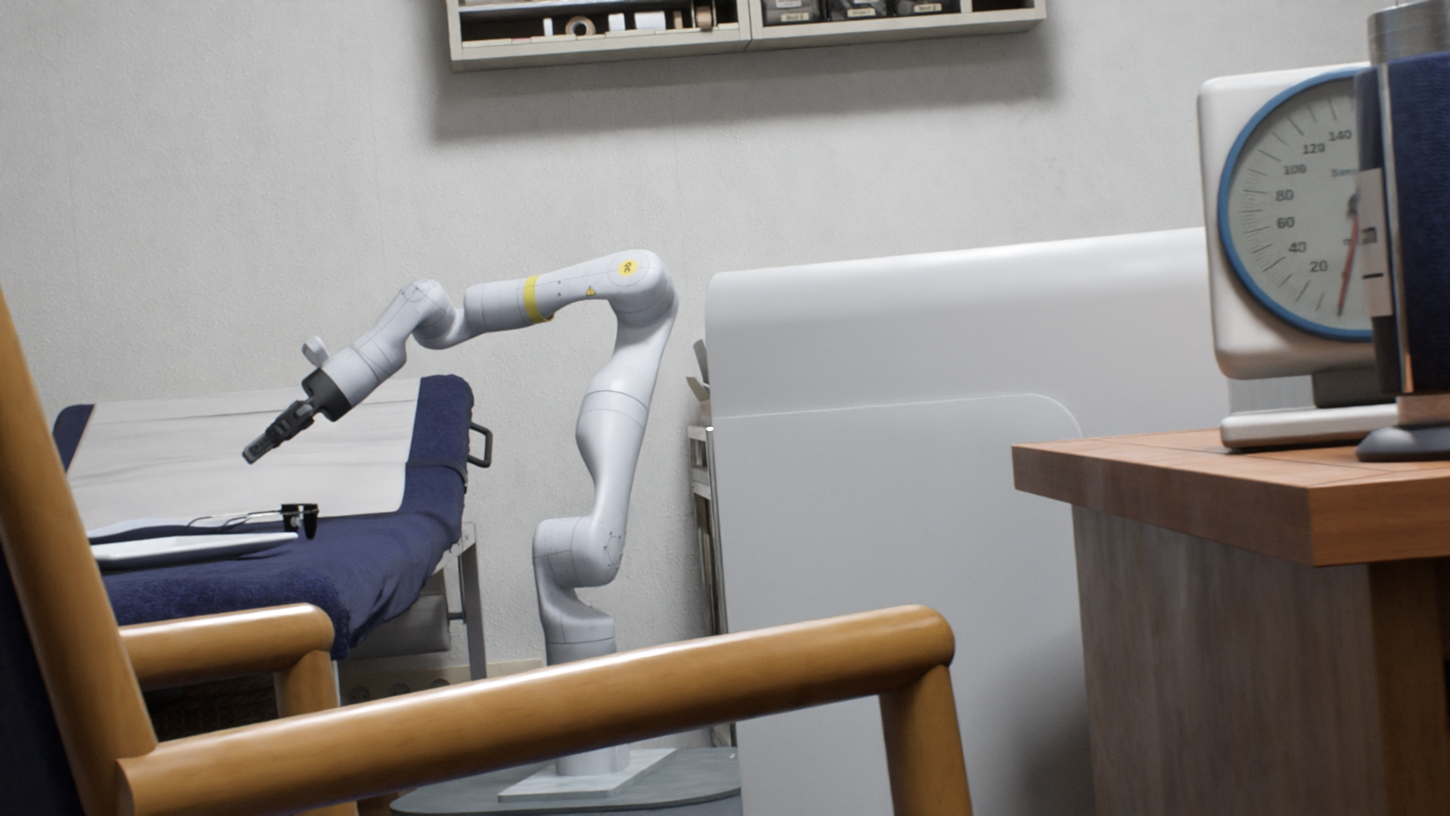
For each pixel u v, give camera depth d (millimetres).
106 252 4754
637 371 3660
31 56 4742
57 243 4747
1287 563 1154
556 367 4820
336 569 2770
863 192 4866
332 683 1764
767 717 1958
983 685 1907
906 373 1921
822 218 4860
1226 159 1343
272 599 2619
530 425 4816
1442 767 1024
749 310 1958
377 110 4793
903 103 4871
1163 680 1466
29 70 4742
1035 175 4892
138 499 4203
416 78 4798
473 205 4807
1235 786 1299
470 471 4808
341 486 4206
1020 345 1895
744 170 4848
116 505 4197
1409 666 1024
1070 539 1885
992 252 1924
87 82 4750
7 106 4739
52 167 4746
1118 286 1873
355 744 1121
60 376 4747
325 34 4785
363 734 1126
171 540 3132
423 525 3654
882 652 1332
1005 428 1896
